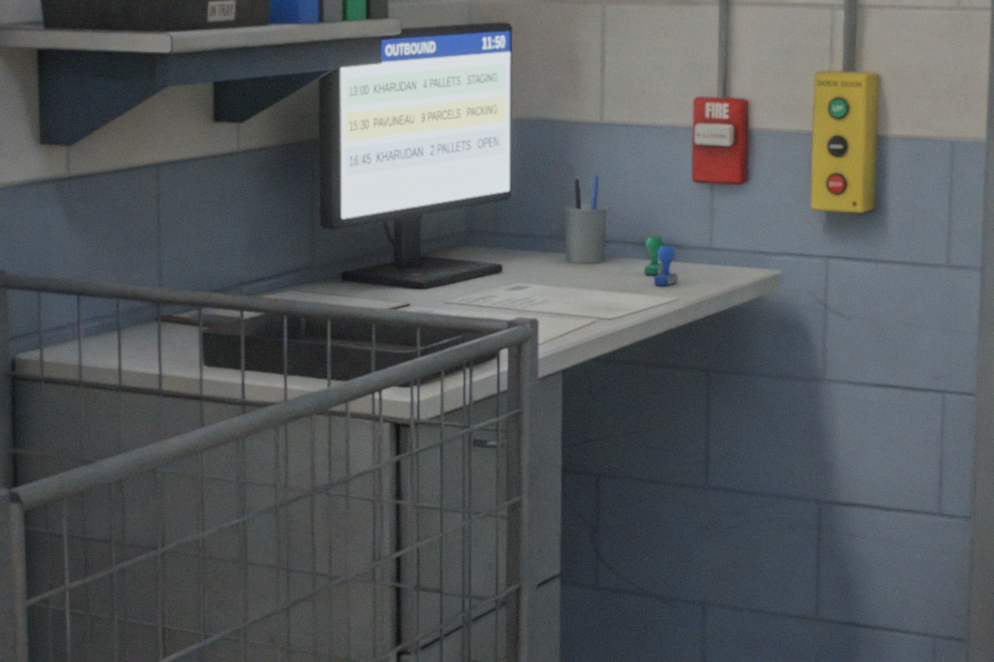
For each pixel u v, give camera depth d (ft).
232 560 9.594
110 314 10.882
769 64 12.817
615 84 13.255
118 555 10.136
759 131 12.901
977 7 12.246
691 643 13.557
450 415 9.724
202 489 9.612
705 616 13.491
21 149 10.227
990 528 12.340
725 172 12.923
